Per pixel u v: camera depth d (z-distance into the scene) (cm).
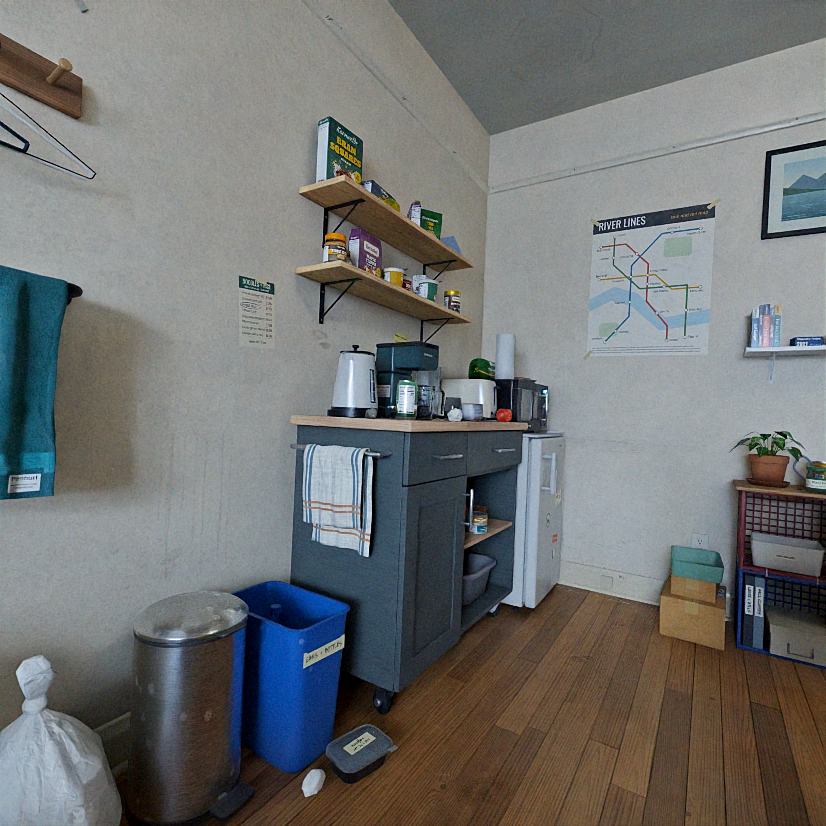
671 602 205.9
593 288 265.3
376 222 187.4
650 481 247.2
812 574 188.6
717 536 231.0
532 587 220.4
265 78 151.9
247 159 147.0
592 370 264.3
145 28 119.9
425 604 149.1
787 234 218.5
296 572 158.4
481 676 168.0
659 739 138.5
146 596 124.5
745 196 229.5
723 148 234.9
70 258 107.5
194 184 132.4
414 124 226.8
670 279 245.0
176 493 130.7
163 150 124.7
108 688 117.2
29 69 98.5
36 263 102.1
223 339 141.8
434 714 145.6
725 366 231.5
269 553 159.2
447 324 245.8
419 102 230.0
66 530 108.5
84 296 110.1
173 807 101.5
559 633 204.4
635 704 155.3
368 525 136.3
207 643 104.2
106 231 113.7
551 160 280.4
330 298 180.8
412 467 138.5
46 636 105.8
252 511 152.8
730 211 232.5
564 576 266.5
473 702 152.6
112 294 115.2
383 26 203.8
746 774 126.1
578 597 246.9
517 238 290.0
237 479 147.5
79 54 107.8
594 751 132.3
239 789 108.5
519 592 223.4
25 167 100.0
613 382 258.3
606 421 259.5
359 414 151.3
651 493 246.8
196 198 133.0
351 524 136.8
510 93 261.6
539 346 280.6
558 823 108.2
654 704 155.7
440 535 156.1
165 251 126.0
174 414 129.5
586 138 270.1
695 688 166.2
